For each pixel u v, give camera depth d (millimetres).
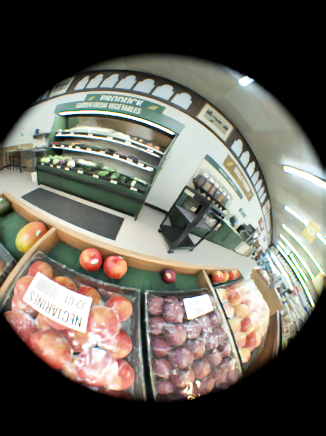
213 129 1068
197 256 1791
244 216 2868
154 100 673
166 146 1426
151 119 750
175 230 1787
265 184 1757
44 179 818
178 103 715
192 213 1606
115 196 1406
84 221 1088
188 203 2460
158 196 2358
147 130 1128
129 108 560
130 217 1741
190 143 1446
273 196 1752
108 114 652
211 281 368
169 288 262
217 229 2408
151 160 1689
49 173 779
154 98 620
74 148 872
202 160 1703
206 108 680
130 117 753
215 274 360
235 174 1816
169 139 1273
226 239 2754
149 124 936
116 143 1329
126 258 246
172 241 1454
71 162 897
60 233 174
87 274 176
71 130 690
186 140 1403
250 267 3552
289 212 1126
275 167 779
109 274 185
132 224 1610
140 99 625
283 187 911
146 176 1933
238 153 1375
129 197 1410
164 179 2065
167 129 921
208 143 1384
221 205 2132
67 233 178
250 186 1989
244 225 2883
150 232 1683
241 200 2390
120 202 1487
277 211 2030
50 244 141
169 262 288
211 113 755
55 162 731
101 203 1536
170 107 816
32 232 91
